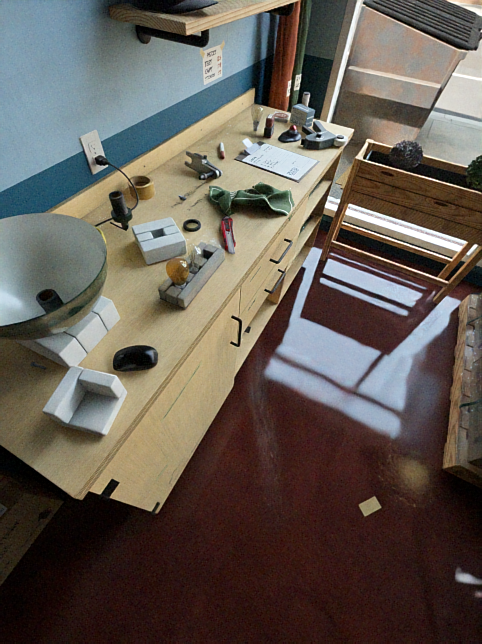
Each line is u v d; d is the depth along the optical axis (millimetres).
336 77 1762
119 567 1162
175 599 1118
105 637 1051
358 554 1229
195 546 1214
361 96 2905
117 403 612
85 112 885
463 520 1323
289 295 2055
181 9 794
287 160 1310
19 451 570
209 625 1083
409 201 1712
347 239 2461
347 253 2355
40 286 688
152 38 983
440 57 2483
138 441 697
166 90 1124
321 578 1178
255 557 1204
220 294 834
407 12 2546
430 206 1680
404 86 2637
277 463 1416
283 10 1241
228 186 1168
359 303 2049
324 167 1304
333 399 1623
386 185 1709
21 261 667
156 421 748
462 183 1748
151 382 668
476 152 3597
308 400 1611
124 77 951
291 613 1114
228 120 1541
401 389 1682
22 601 1092
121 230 973
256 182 1198
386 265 2075
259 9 1008
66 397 555
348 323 1940
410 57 2564
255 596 1135
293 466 1412
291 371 1709
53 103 799
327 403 1607
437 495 1376
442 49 2447
